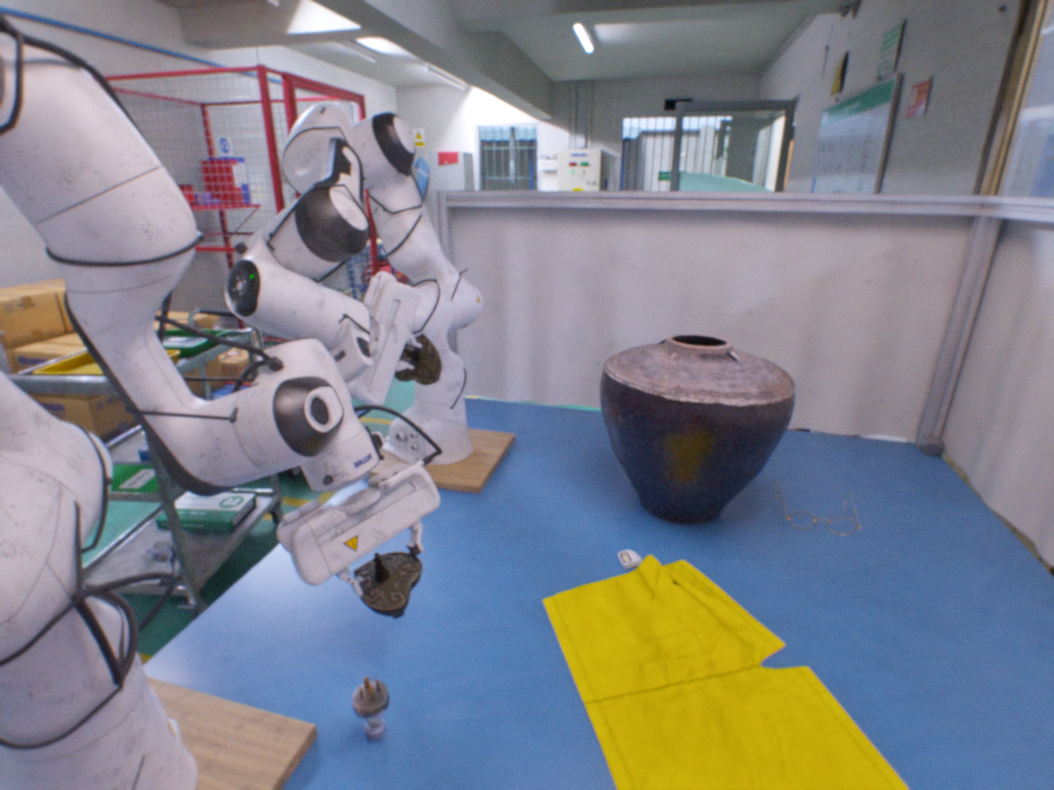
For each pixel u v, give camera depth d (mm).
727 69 6162
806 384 1428
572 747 632
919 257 1272
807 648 768
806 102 4136
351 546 686
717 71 6275
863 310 1332
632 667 736
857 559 953
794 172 4352
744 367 939
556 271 1495
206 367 3470
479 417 1541
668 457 927
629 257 1432
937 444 1306
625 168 12392
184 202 482
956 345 1267
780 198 1251
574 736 645
